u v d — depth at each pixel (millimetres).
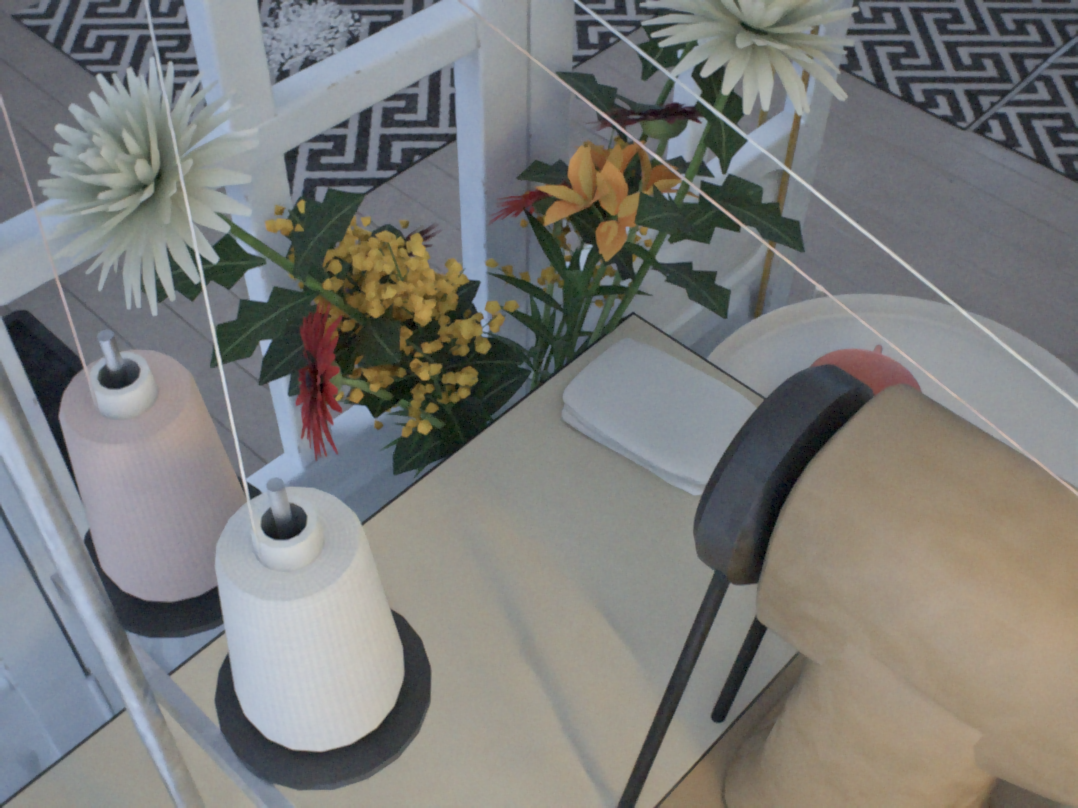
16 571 797
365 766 476
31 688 870
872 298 1307
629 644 740
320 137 2273
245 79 715
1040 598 459
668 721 614
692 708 713
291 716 454
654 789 681
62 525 398
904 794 553
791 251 1439
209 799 673
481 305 1035
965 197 2202
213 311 1985
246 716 488
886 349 1283
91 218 626
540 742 698
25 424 365
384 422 1014
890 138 2309
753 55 705
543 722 706
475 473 821
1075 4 2617
